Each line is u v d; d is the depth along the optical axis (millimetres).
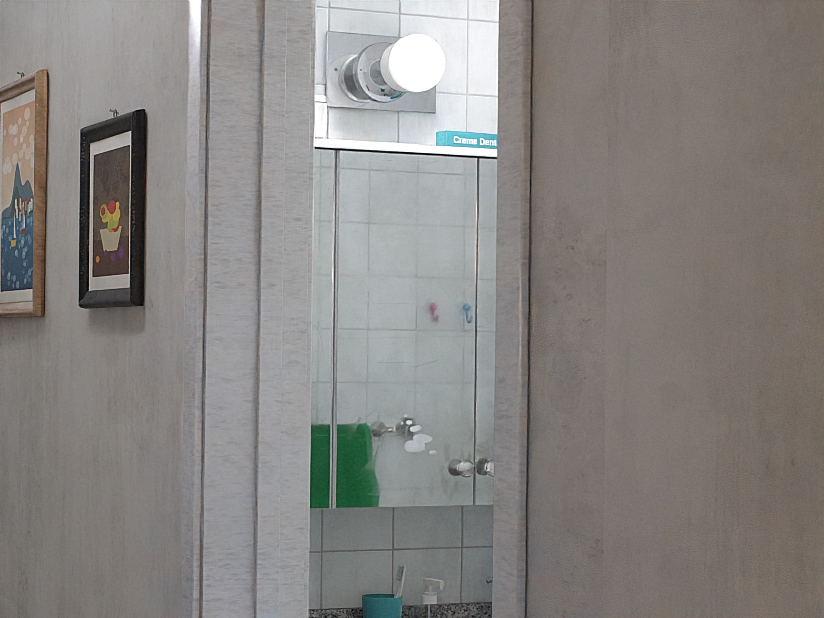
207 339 2957
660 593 1853
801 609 1661
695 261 1813
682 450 1825
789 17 1693
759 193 1727
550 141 2054
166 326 3122
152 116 3205
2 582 3991
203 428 2959
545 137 2063
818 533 1643
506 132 2111
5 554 3974
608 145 1952
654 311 1872
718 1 1788
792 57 1688
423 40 4022
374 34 4211
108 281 3364
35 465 3788
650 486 1872
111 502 3358
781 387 1693
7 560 3960
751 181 1737
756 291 1728
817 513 1645
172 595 3072
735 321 1755
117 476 3331
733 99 1764
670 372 1846
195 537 2954
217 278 2965
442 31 4274
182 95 3078
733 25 1766
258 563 2972
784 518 1685
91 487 3462
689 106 1826
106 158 3383
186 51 3065
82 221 3476
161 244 3152
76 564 3534
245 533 2976
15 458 3919
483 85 4311
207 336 2957
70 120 3624
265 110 2987
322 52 4163
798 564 1666
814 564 1647
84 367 3513
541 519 2055
